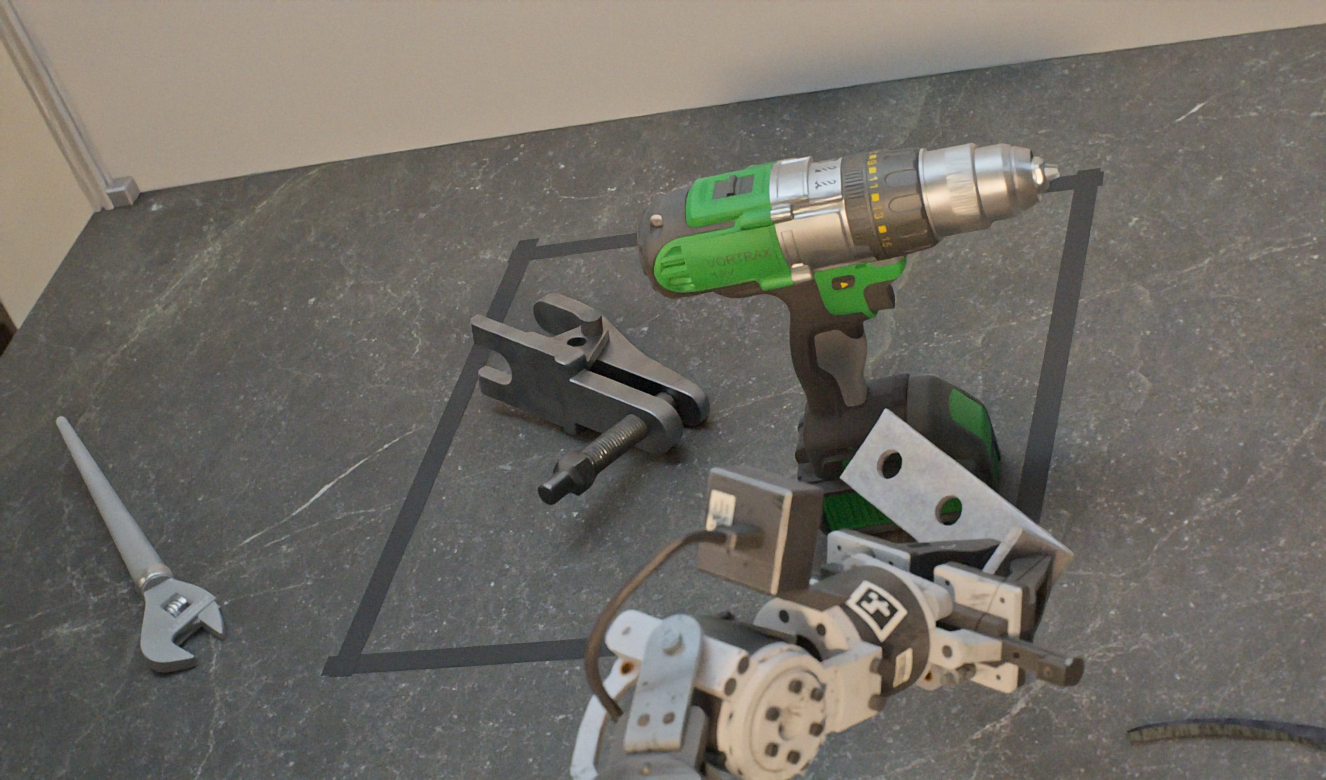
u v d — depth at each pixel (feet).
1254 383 4.548
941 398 4.468
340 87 6.161
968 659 3.351
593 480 4.814
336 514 5.159
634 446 5.010
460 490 5.085
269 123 6.293
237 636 4.951
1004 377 4.799
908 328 5.017
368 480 5.215
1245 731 3.899
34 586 5.315
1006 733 4.086
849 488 4.495
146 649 4.938
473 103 6.097
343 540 5.083
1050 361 4.789
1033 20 5.558
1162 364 4.675
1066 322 4.865
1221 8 5.416
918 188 4.116
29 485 5.631
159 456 5.545
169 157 6.451
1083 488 4.484
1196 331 4.717
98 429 5.717
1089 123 5.370
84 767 4.786
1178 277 4.861
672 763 3.009
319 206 6.176
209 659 4.922
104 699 4.932
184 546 5.247
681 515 4.796
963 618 3.401
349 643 4.819
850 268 4.243
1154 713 4.011
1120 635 4.172
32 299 8.455
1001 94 5.569
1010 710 4.123
